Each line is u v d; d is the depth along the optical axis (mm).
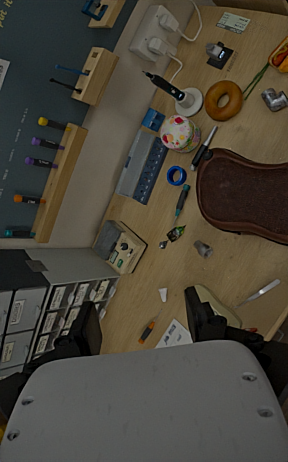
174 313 746
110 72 611
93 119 723
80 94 627
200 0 725
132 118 809
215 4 739
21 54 497
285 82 575
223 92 652
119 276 864
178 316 738
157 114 791
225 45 669
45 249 818
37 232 719
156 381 98
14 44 476
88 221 896
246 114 638
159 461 63
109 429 77
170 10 684
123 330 856
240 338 138
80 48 575
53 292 800
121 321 862
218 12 678
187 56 743
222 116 643
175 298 746
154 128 784
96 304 850
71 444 72
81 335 157
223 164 580
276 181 508
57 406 90
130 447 69
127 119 798
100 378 104
